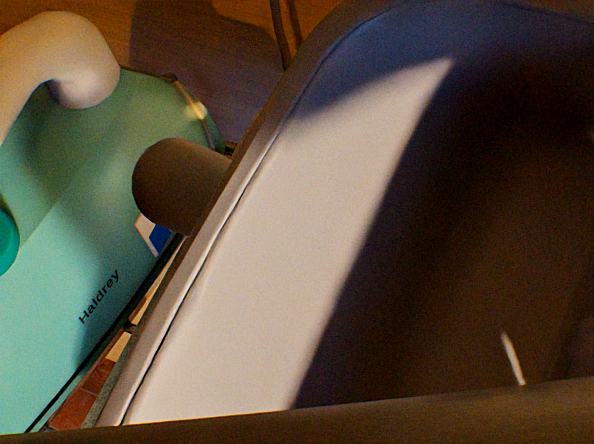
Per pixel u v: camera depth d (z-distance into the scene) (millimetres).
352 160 190
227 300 187
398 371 208
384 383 207
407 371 208
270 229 186
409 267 204
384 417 51
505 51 187
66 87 653
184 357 186
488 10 174
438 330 209
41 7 939
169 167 212
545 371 206
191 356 186
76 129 658
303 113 183
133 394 185
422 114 195
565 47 175
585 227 207
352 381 202
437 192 203
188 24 875
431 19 180
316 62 181
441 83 194
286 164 184
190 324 185
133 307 680
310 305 194
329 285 195
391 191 196
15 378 628
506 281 208
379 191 195
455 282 209
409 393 208
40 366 638
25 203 639
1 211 631
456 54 189
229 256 185
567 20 164
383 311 203
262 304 189
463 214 208
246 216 184
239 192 183
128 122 659
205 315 186
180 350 186
